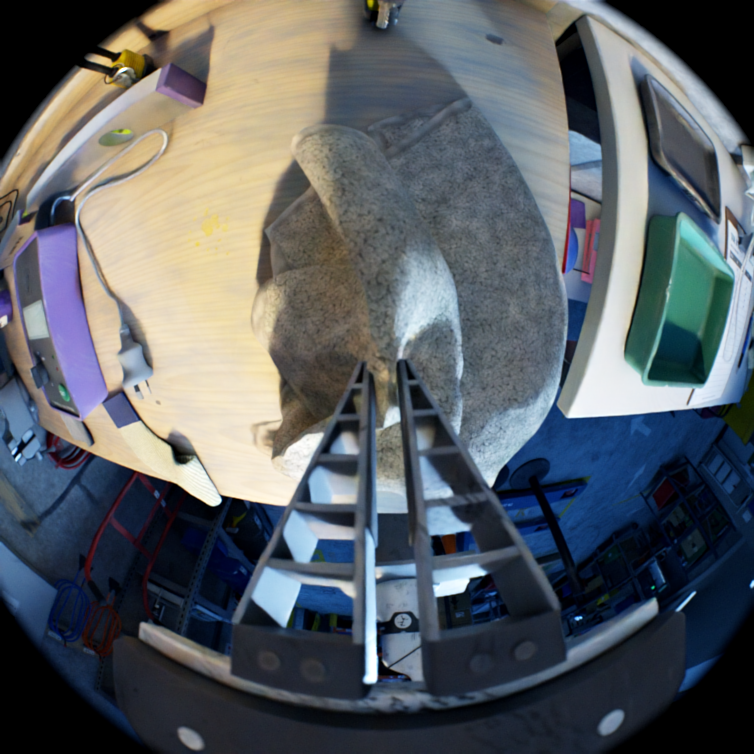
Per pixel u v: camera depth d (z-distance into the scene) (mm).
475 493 52
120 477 823
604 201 133
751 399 554
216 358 207
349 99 110
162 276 167
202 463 278
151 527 961
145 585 575
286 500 305
